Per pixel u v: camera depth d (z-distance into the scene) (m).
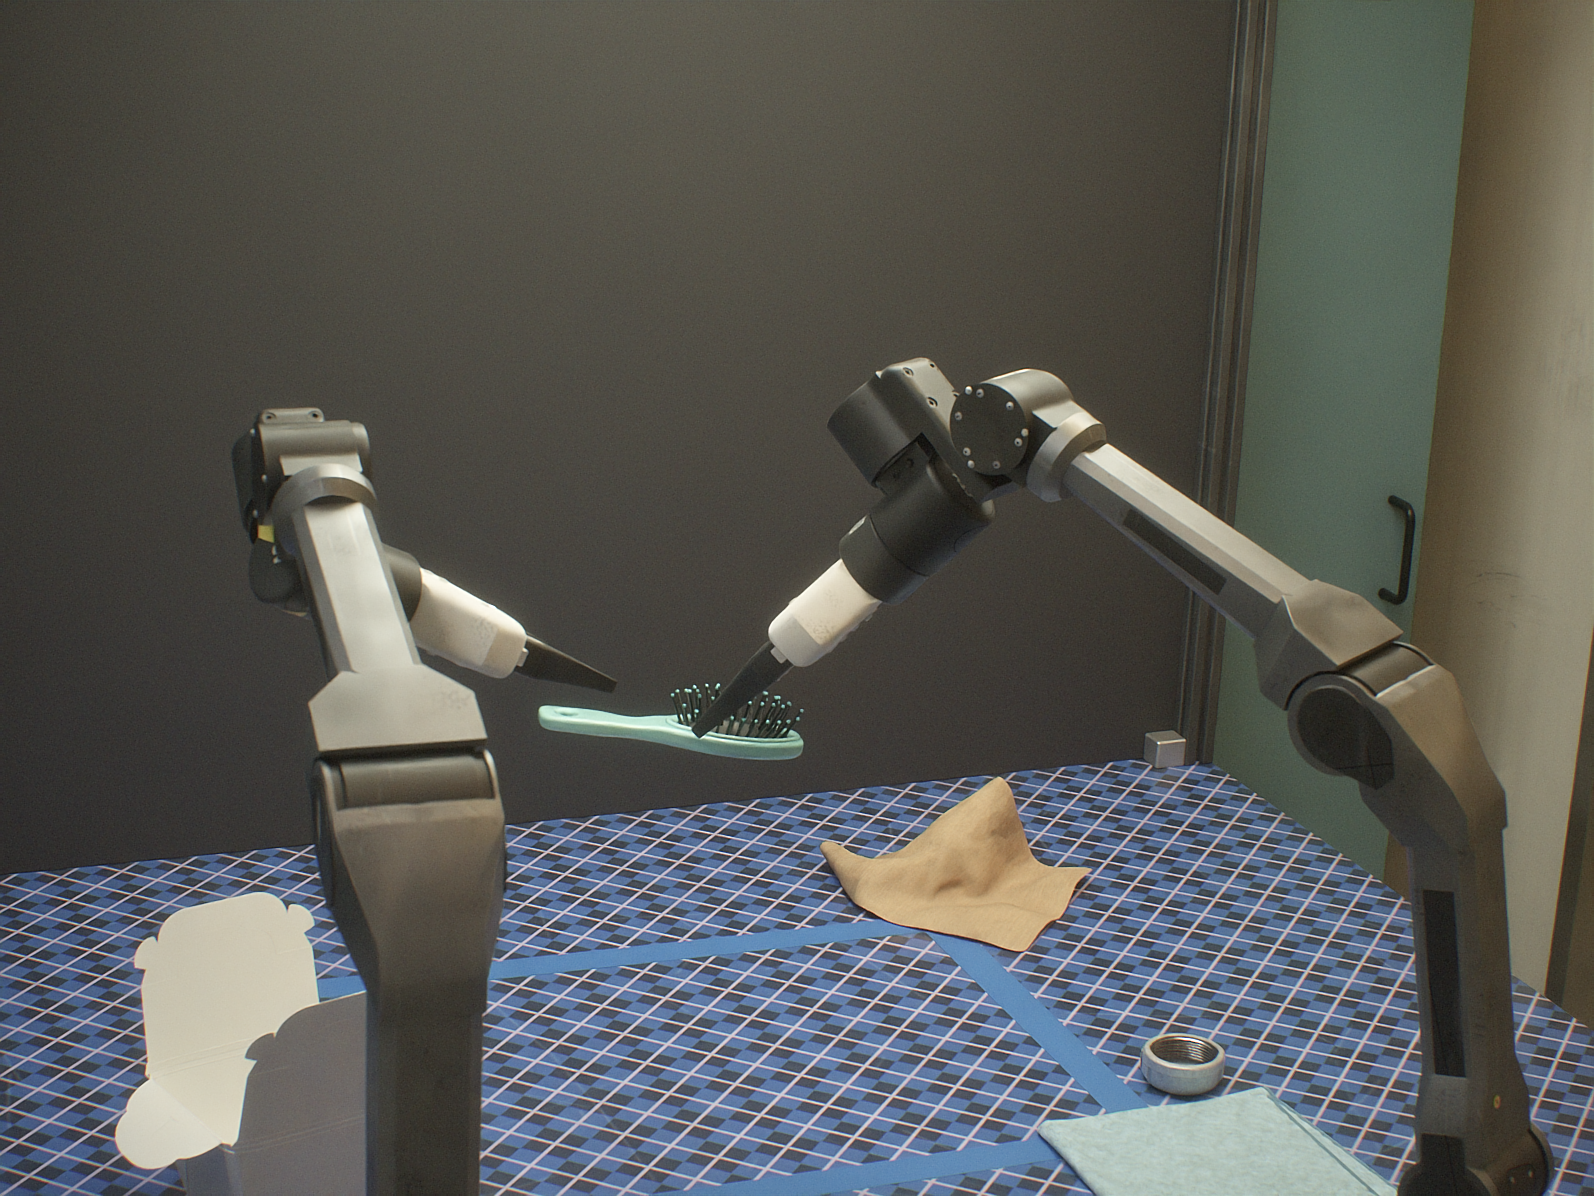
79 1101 2.099
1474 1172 1.672
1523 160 3.137
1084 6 2.598
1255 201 2.682
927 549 1.829
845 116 2.547
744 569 2.639
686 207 2.519
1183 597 2.814
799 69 2.519
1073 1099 2.173
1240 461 2.886
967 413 1.782
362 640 1.488
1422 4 2.809
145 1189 1.985
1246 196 2.685
